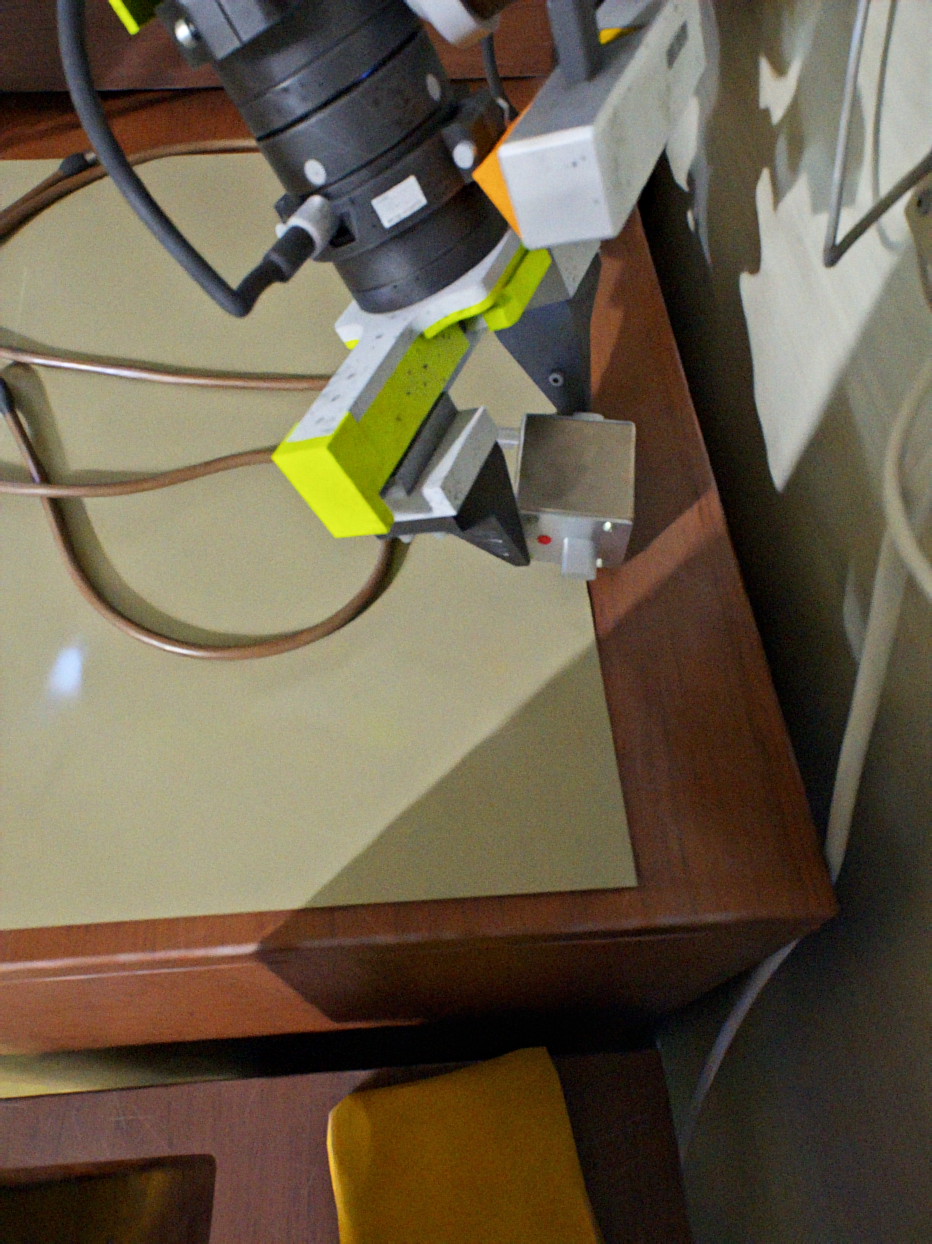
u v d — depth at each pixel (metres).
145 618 0.314
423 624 0.312
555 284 0.307
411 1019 0.424
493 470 0.271
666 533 0.335
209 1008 0.345
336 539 0.333
